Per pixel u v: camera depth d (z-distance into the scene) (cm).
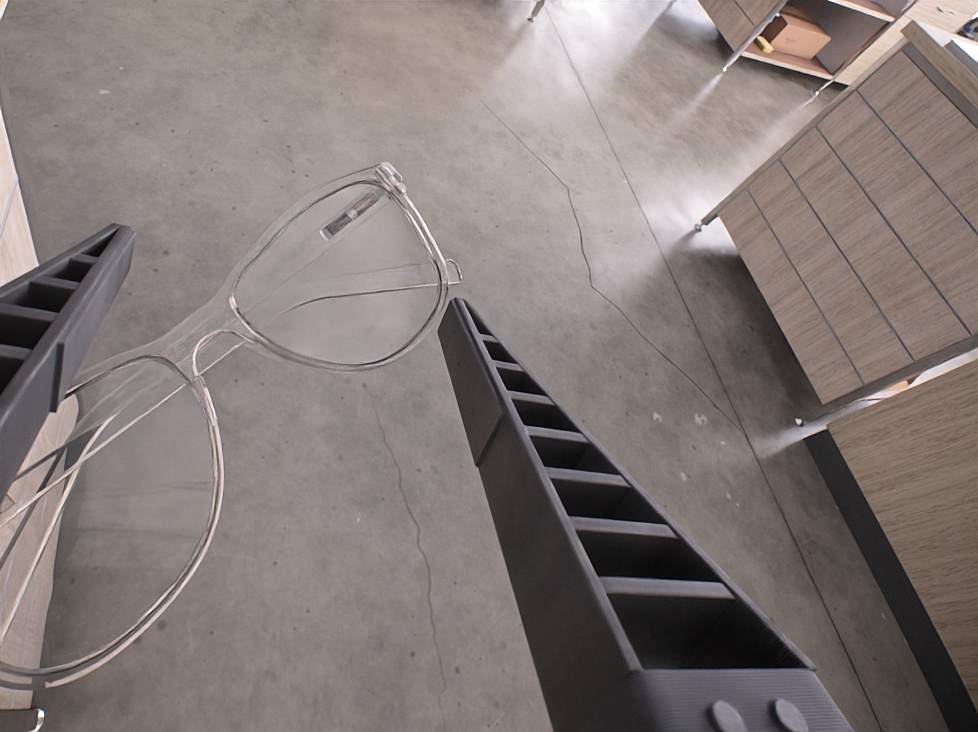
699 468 157.3
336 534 116.7
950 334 145.5
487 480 11.5
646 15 324.4
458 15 251.8
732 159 263.2
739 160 265.0
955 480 141.3
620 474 10.7
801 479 167.6
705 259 212.5
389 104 200.6
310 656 103.4
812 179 181.2
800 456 172.7
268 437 123.1
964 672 136.1
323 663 103.4
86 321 10.3
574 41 275.4
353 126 187.9
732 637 8.8
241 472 117.2
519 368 13.1
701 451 160.9
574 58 265.7
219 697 95.8
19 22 164.6
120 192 144.5
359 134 186.7
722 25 319.2
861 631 145.3
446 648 111.6
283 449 122.7
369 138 187.3
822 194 178.0
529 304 170.2
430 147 195.0
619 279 189.9
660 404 165.5
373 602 111.9
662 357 176.5
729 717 6.9
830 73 338.4
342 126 186.1
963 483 139.8
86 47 168.0
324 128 182.8
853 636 143.6
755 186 199.6
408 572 117.2
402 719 102.6
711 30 346.2
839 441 167.2
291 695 99.2
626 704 7.0
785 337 202.8
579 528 9.1
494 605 119.1
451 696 107.2
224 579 105.6
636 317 182.5
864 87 168.5
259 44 195.3
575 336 169.2
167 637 97.9
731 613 8.9
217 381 126.1
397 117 198.1
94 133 151.8
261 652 101.3
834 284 172.9
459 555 122.6
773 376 188.9
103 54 168.7
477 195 189.4
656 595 8.4
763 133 290.1
